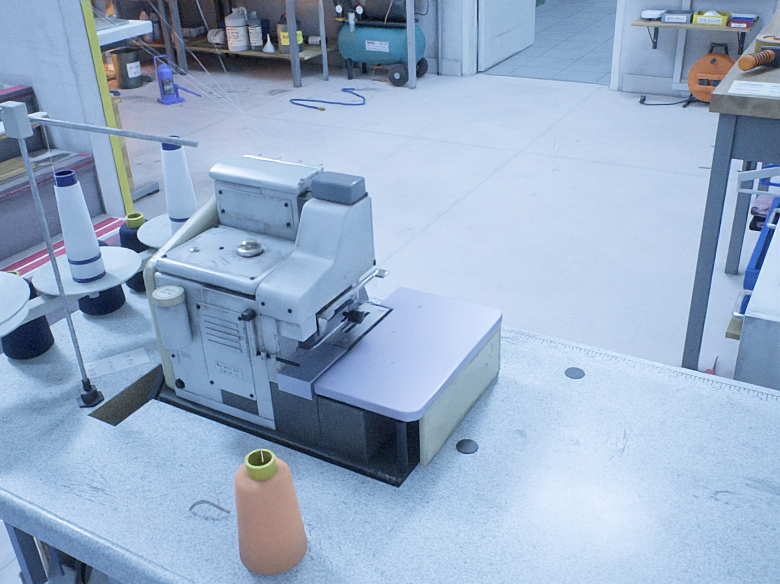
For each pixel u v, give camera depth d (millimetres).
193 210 1131
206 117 4790
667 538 743
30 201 2670
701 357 2343
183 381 960
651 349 2391
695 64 4427
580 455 849
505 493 804
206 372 929
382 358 869
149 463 868
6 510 834
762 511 767
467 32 5243
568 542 744
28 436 919
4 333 909
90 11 2701
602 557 726
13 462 880
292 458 865
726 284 2720
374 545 751
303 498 810
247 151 4193
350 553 744
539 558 728
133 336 1105
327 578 719
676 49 4652
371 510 791
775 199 2532
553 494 800
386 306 970
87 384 961
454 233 3179
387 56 5206
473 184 3637
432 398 807
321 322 855
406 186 3652
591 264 2893
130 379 1012
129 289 1229
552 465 837
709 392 936
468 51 5297
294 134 4417
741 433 869
